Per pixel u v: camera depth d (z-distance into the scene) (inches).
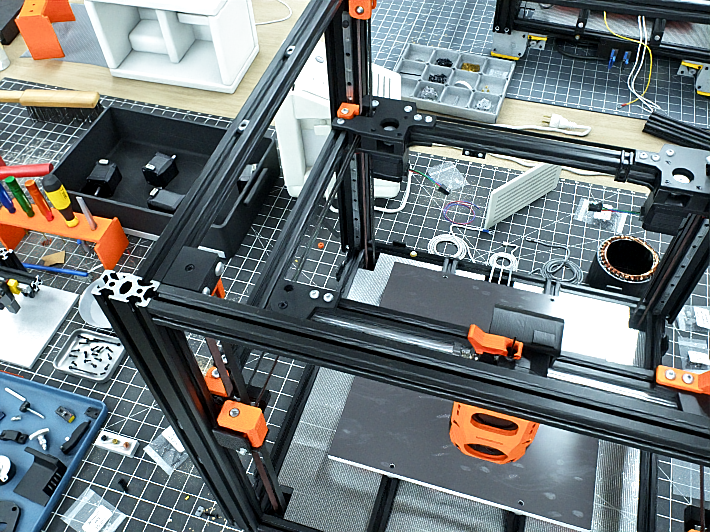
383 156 31.22
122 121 52.23
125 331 18.28
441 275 37.28
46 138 54.50
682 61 52.82
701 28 53.74
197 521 34.92
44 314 43.01
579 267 44.24
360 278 39.29
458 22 62.81
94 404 39.00
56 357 40.75
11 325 42.57
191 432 22.68
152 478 36.44
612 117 53.80
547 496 29.48
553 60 58.60
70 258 46.43
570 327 34.86
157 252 17.42
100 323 42.51
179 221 18.14
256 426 21.72
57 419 38.71
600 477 31.47
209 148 51.38
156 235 46.21
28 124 55.70
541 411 14.44
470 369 14.98
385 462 30.70
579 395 14.48
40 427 38.44
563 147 29.94
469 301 36.11
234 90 57.39
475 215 47.58
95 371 40.65
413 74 57.67
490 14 63.45
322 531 31.26
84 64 60.95
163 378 19.63
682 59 54.62
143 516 35.18
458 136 30.53
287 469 32.25
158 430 38.19
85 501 35.73
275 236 47.02
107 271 17.09
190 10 51.69
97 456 37.34
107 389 39.95
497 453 23.06
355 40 29.30
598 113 54.16
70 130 55.03
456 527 30.29
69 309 43.30
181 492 35.91
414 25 62.76
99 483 36.38
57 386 40.20
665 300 35.73
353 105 31.51
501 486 29.82
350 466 32.23
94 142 50.53
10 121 56.03
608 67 55.20
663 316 37.15
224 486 26.62
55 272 45.70
